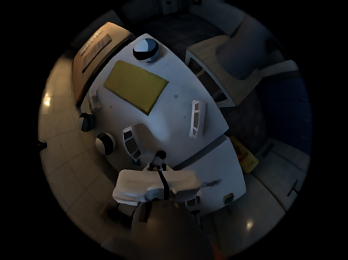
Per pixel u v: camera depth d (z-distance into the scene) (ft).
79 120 0.648
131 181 0.481
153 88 0.842
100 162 1.043
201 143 0.987
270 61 2.177
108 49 0.634
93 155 0.975
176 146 1.000
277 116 2.254
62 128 0.471
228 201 1.175
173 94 0.871
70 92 0.700
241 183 1.178
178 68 0.799
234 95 1.056
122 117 0.933
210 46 0.866
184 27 2.386
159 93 0.854
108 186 0.895
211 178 1.114
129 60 0.758
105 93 0.857
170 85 0.848
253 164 2.074
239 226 1.189
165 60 0.774
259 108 3.406
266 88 2.204
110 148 0.827
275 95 1.827
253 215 1.192
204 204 1.302
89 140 1.029
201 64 1.056
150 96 0.862
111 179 1.041
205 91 0.853
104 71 0.772
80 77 0.706
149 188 0.435
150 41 0.486
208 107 0.893
